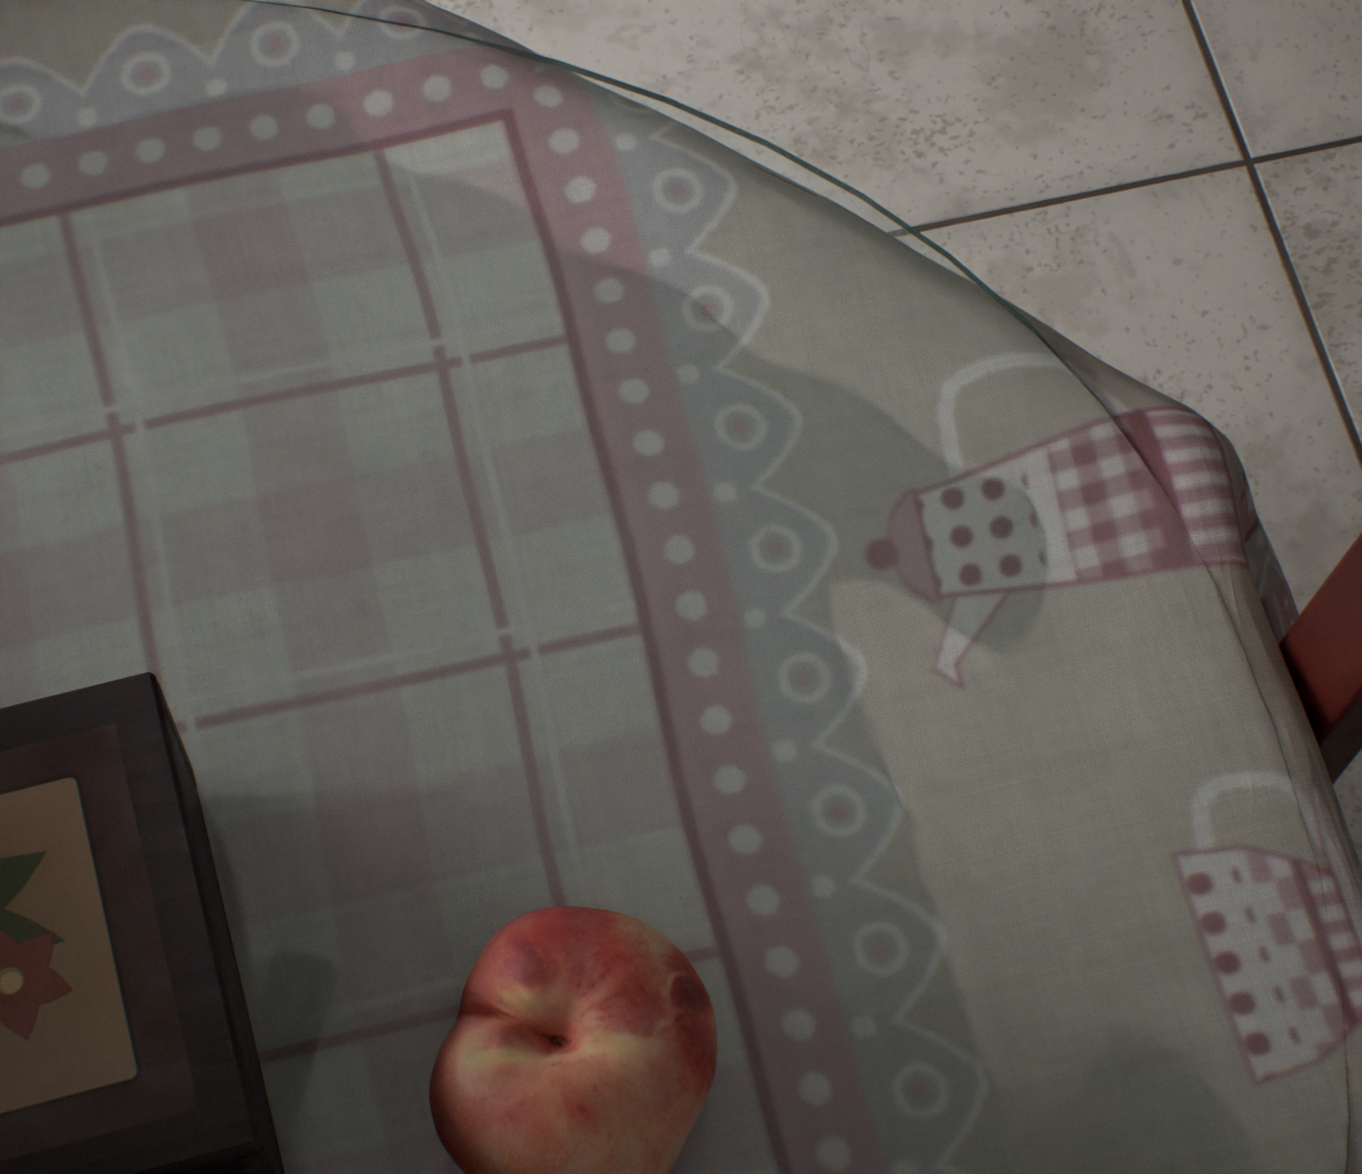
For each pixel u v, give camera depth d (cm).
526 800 96.8
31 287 104.7
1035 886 95.8
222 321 104.3
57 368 103.4
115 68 108.7
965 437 102.7
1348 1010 93.7
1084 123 198.6
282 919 94.9
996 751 97.8
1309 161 197.6
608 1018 85.1
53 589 99.8
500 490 101.6
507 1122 84.4
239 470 101.8
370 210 106.3
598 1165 84.4
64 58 108.8
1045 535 101.2
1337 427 189.0
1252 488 187.1
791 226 106.0
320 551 100.5
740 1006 94.0
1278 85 200.2
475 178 107.0
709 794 97.0
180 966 84.4
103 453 102.0
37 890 85.3
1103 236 194.8
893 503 101.7
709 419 102.9
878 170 196.7
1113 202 196.0
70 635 99.0
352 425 102.6
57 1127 82.3
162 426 102.5
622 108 108.4
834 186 196.2
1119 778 97.4
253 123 107.9
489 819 96.5
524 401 103.1
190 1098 82.7
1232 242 194.8
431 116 107.9
